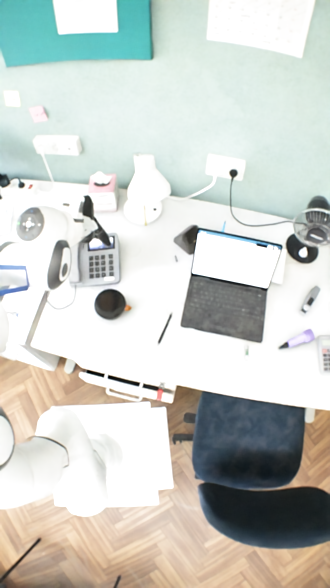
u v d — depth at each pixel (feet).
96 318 3.741
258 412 3.933
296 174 3.788
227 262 3.684
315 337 3.574
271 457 3.656
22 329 3.685
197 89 3.078
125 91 3.279
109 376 4.720
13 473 1.326
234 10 2.132
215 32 2.395
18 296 3.889
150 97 3.301
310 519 2.116
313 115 2.948
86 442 2.055
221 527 2.065
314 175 3.703
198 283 3.884
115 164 4.430
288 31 2.171
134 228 4.323
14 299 3.871
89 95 3.399
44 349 3.573
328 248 4.152
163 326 3.685
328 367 3.357
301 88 2.705
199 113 3.369
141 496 2.834
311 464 4.922
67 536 4.426
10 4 2.203
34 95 3.470
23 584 3.883
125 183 4.758
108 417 3.215
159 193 2.999
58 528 4.489
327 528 1.923
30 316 3.762
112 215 4.438
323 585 3.742
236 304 3.750
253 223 4.342
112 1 2.187
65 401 5.580
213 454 3.711
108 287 3.923
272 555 4.178
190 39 2.538
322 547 4.138
